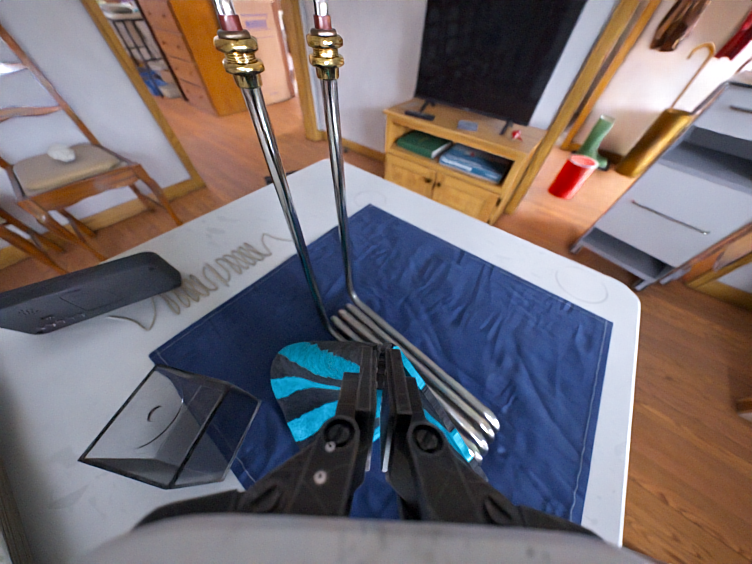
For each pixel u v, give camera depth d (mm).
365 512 216
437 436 71
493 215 1469
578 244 1475
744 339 1189
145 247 414
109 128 1341
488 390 286
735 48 1653
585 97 3266
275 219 475
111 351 299
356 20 1617
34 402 261
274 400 271
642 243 1232
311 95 2159
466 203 1512
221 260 402
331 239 443
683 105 1930
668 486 817
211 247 420
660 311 1276
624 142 2253
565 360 313
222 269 389
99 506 213
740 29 1549
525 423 265
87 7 1097
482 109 1311
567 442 256
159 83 3307
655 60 1882
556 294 383
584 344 329
